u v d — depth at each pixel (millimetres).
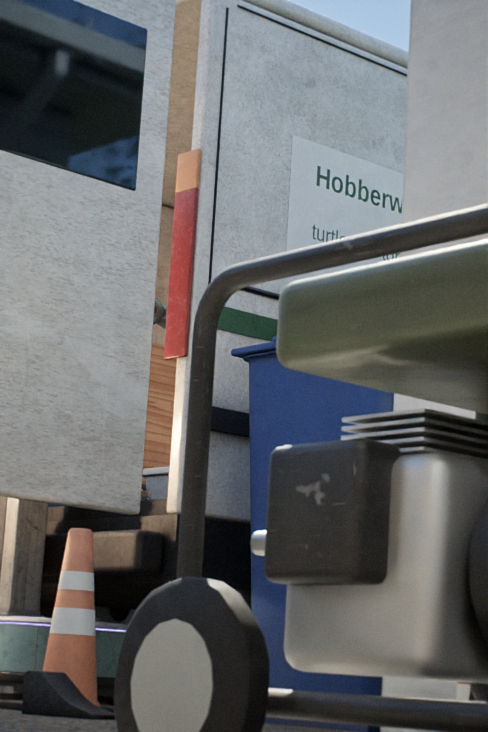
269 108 4879
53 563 4718
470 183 2495
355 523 1425
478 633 1426
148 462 6810
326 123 5035
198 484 1568
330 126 5045
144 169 4600
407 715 1301
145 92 4633
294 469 1495
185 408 4540
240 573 4602
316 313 1539
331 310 1524
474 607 1396
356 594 1462
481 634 1429
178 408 4554
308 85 5000
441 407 2460
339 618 1473
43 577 4923
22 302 4268
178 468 4509
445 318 1409
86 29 4508
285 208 4877
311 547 1460
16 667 4495
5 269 4243
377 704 1329
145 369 4525
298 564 1469
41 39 4399
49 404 4291
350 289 1509
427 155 2578
